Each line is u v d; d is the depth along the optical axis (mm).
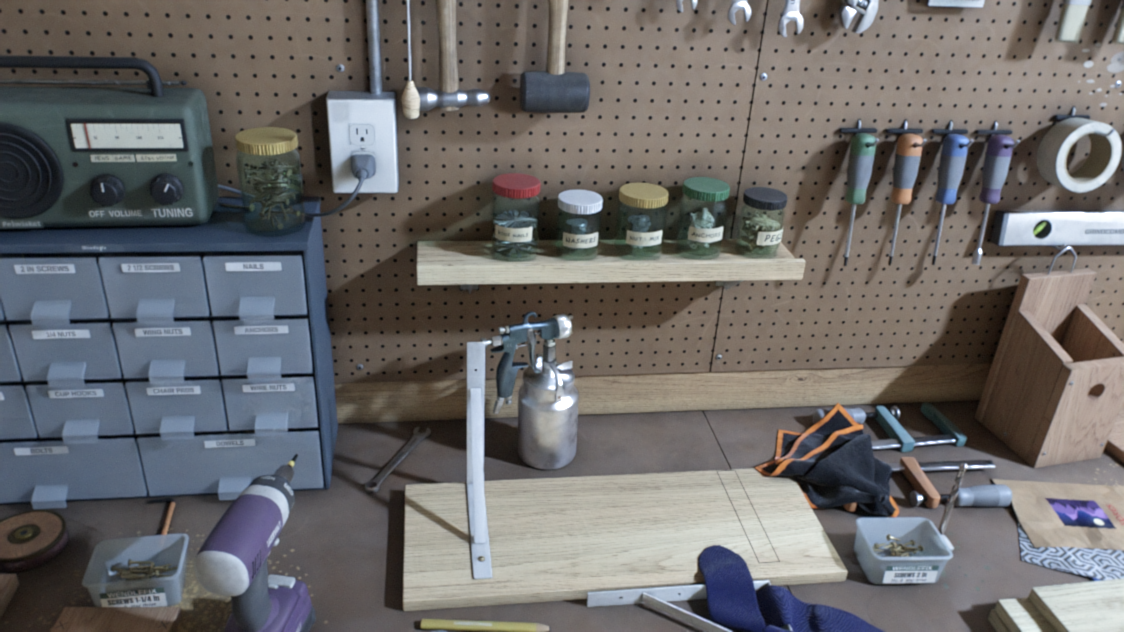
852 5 1245
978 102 1382
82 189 1123
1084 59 1372
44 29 1149
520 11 1221
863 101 1355
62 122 1080
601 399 1558
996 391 1571
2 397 1203
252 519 960
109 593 1105
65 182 1115
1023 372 1507
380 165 1251
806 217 1437
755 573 1224
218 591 931
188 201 1153
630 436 1522
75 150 1097
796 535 1296
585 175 1349
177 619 1112
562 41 1198
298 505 1324
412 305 1414
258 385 1249
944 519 1327
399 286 1395
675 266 1313
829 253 1476
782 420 1589
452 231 1363
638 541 1267
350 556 1238
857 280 1509
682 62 1287
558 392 1359
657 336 1507
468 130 1291
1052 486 1458
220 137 1246
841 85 1338
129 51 1176
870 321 1553
